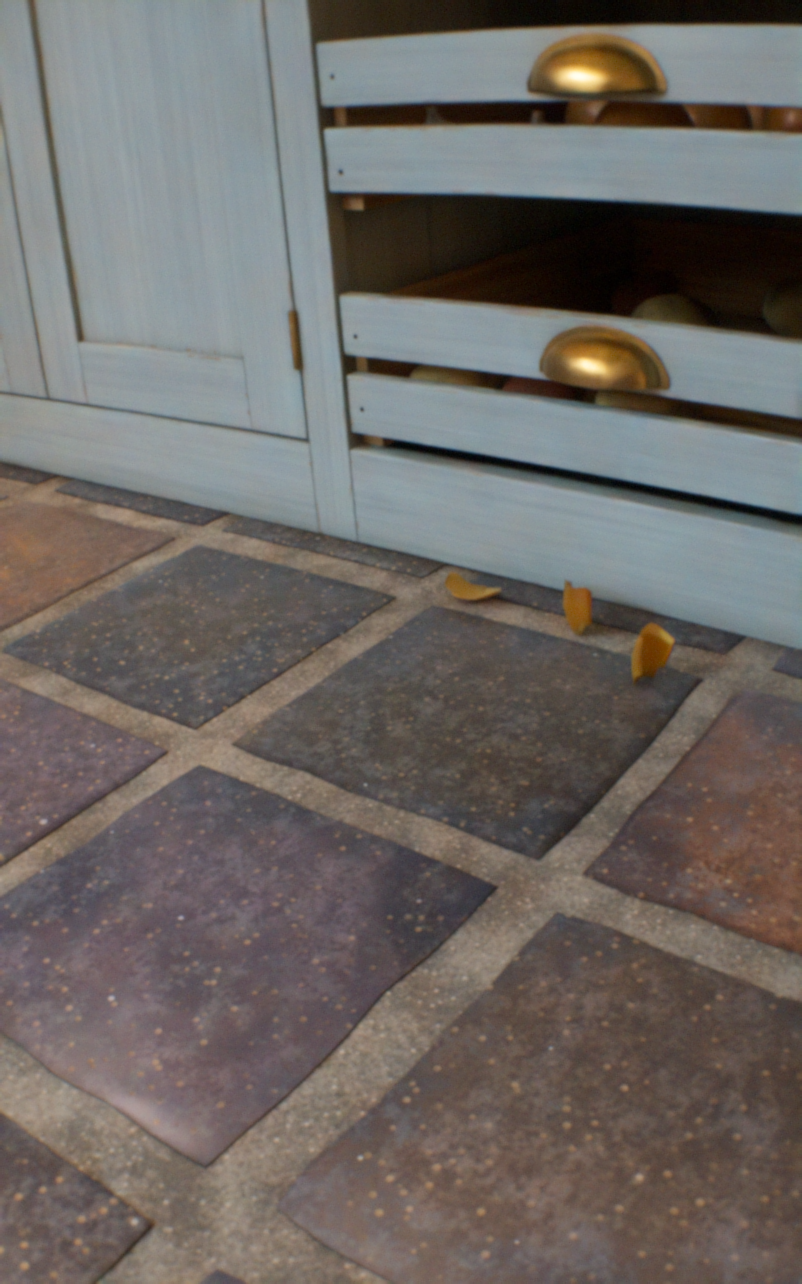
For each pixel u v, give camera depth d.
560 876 0.649
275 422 1.056
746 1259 0.428
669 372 0.808
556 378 0.838
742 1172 0.465
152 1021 0.572
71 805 0.739
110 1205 0.475
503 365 0.889
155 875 0.673
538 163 0.796
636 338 0.809
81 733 0.814
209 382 1.085
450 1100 0.516
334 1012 0.570
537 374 0.874
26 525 1.168
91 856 0.692
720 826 0.671
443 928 0.618
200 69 0.942
